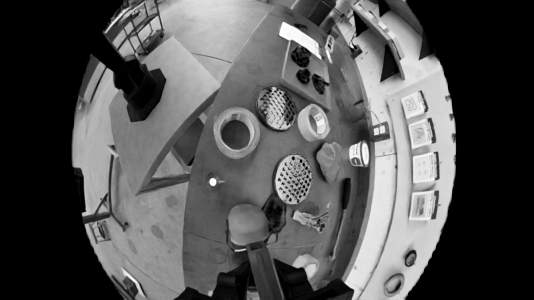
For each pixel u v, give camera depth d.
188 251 0.200
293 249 0.298
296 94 0.380
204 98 0.309
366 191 0.396
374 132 0.392
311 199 0.342
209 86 0.318
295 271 0.072
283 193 0.311
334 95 0.471
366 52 0.436
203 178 0.252
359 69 0.533
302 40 0.471
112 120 0.145
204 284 0.185
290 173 0.312
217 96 0.289
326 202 0.363
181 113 0.279
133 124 0.205
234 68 0.317
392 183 0.264
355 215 0.411
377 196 0.330
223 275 0.069
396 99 0.255
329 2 0.537
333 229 0.364
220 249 0.233
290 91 0.373
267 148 0.316
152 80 0.212
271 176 0.309
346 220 0.399
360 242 0.315
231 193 0.269
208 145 0.267
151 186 0.273
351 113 0.479
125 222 0.461
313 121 0.388
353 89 0.592
